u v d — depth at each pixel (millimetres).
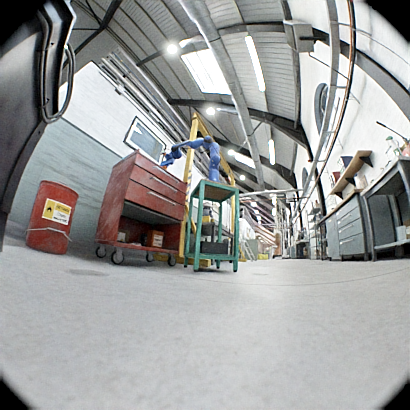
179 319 240
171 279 669
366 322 115
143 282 517
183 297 394
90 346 97
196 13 1420
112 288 354
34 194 690
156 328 190
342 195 2541
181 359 121
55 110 355
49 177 811
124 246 908
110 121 1352
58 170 885
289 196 7761
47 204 585
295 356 109
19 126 175
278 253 13365
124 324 179
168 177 1323
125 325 176
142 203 1055
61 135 859
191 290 490
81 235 1093
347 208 1534
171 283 576
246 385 77
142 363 100
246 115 4725
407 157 416
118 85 1339
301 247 6513
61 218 667
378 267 544
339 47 686
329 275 684
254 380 83
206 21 1671
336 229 1936
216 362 119
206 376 94
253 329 203
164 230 1548
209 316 266
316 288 440
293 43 1249
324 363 78
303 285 528
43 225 554
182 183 1497
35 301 118
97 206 1275
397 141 603
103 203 1141
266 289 521
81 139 1062
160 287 481
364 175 1575
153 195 1155
